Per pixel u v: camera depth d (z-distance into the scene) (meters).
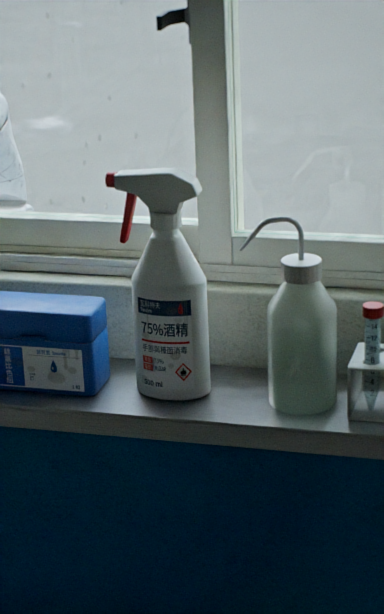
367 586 1.781
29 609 1.954
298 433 1.557
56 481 1.861
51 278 1.761
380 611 1.789
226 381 1.677
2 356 1.672
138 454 1.808
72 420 1.637
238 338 1.705
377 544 1.754
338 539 1.768
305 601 1.816
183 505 1.816
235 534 1.810
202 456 1.781
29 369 1.668
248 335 1.699
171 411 1.612
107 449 1.819
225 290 1.689
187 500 1.812
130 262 1.743
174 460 1.795
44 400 1.659
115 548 1.873
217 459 1.776
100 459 1.828
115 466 1.825
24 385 1.678
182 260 1.576
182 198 1.551
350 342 1.663
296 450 1.565
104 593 1.906
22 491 1.883
